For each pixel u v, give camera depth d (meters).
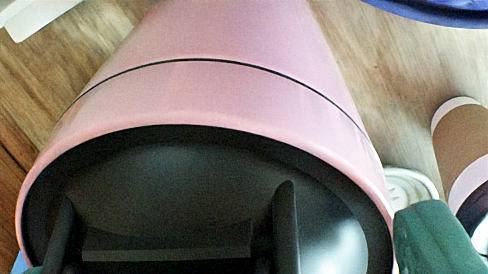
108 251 0.085
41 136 0.328
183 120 0.083
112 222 0.089
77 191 0.094
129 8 0.266
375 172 0.099
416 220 0.084
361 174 0.090
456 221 0.081
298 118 0.089
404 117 0.304
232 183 0.088
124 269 0.086
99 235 0.089
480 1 0.167
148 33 0.125
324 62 0.129
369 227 0.101
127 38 0.138
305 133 0.086
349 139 0.097
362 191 0.095
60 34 0.277
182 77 0.093
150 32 0.125
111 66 0.113
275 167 0.090
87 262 0.086
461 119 0.263
